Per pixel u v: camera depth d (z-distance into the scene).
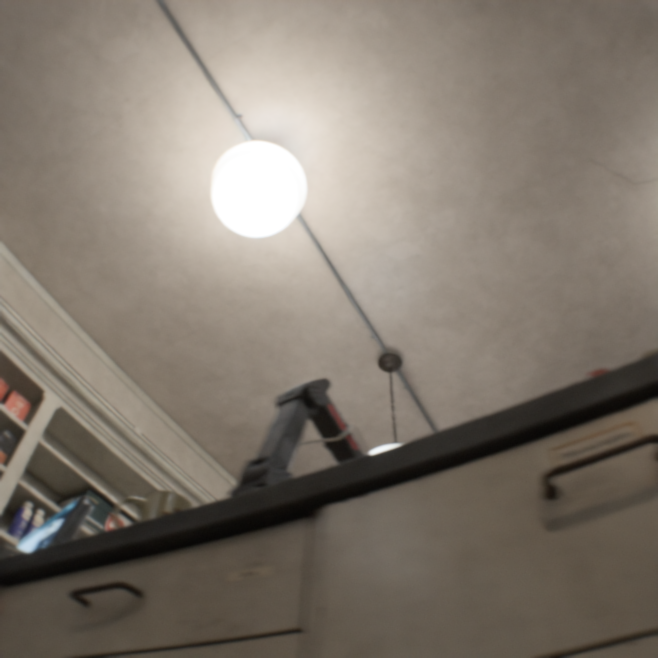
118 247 2.824
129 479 2.920
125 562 0.789
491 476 0.590
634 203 2.621
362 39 2.169
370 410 3.598
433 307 3.064
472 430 0.631
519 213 2.683
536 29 2.115
